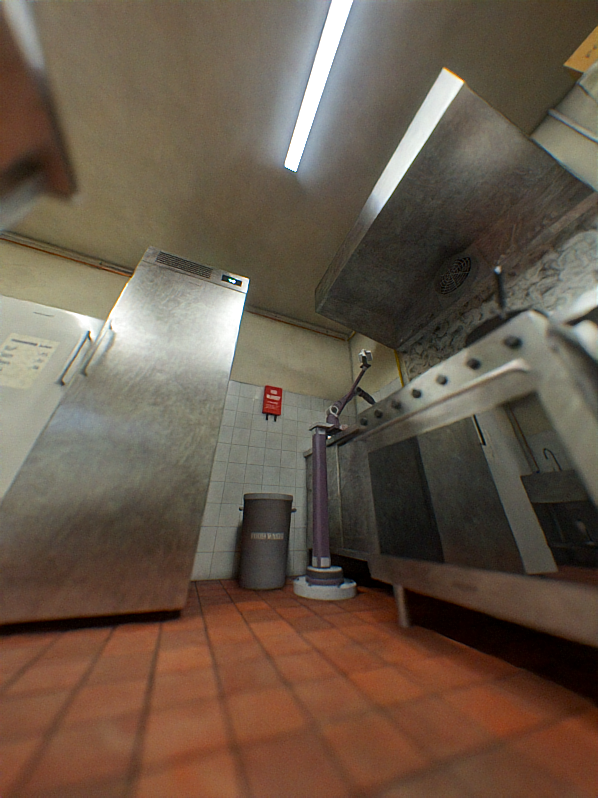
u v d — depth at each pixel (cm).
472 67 140.0
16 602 81.9
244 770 38.6
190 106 155.3
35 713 49.0
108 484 105.1
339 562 199.8
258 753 41.5
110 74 144.7
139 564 97.2
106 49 137.0
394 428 111.2
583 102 139.0
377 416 122.8
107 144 171.8
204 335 157.7
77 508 98.1
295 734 45.4
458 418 84.3
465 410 82.5
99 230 223.0
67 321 145.3
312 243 229.5
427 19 127.0
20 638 79.1
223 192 195.4
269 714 50.0
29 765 39.0
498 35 130.7
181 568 101.3
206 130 164.6
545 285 135.9
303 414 252.5
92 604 87.9
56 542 91.7
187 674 62.5
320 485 164.9
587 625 49.6
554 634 91.2
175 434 124.1
